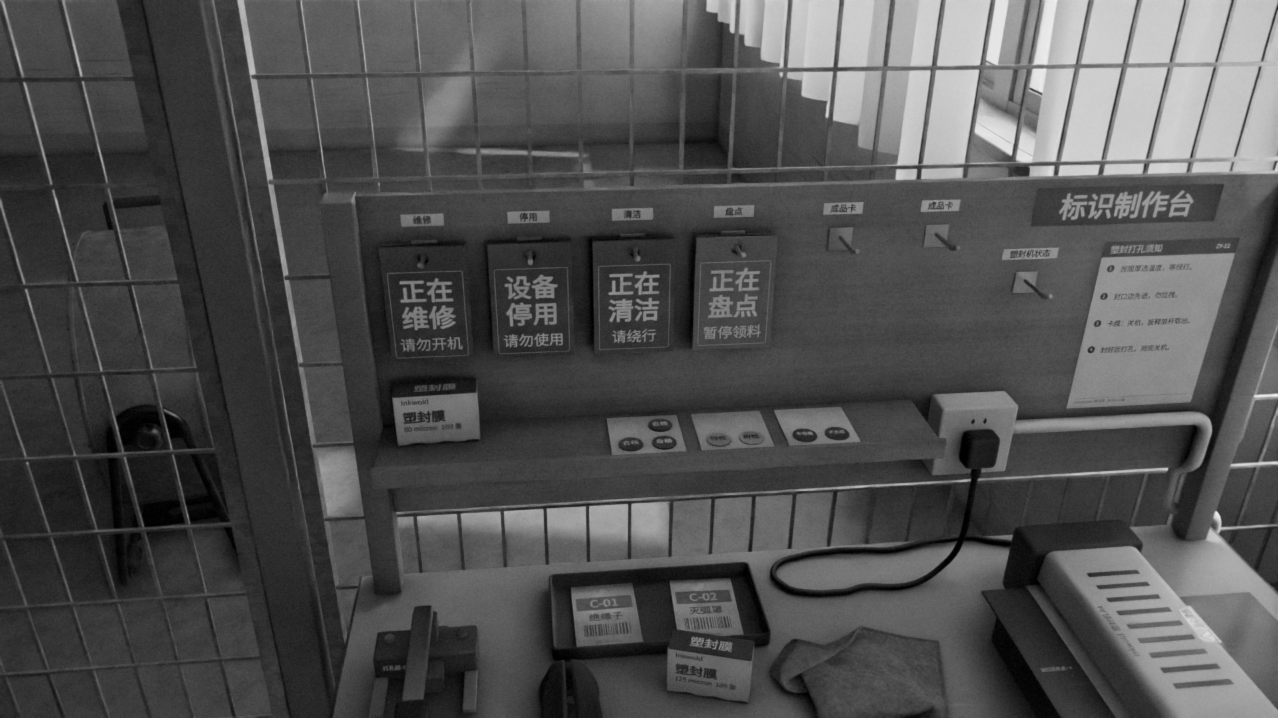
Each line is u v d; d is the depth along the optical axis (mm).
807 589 1126
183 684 1234
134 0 873
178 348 2076
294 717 1248
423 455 989
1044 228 1023
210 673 2057
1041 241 1029
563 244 949
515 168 5254
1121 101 1569
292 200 4752
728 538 2474
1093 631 971
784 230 992
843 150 3458
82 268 2099
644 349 1008
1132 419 1127
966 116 2232
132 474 2137
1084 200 1013
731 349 1046
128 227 4401
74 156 5369
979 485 2491
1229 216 1041
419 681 899
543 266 956
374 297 975
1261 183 1028
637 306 986
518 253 948
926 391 1097
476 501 1096
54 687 1214
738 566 1150
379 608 1100
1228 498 1586
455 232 954
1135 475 1833
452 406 990
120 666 1206
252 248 989
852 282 1026
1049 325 1077
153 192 4838
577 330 1016
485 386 1033
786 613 1100
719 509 2582
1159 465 1182
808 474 1130
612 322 991
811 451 993
